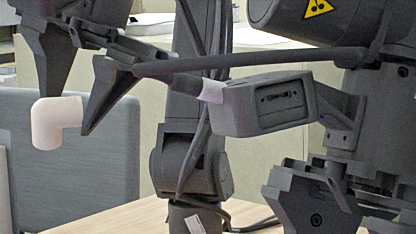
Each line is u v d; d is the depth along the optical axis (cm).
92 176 144.5
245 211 103.7
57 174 148.8
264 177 157.7
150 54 66.9
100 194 143.8
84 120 69.8
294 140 151.4
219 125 40.6
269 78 39.6
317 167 44.8
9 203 129.8
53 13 61.4
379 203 42.1
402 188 41.0
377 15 40.5
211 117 41.4
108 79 67.2
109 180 142.5
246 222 99.3
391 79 41.3
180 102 86.0
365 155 41.3
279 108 39.0
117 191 141.8
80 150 145.5
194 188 84.5
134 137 140.2
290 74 39.7
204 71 84.3
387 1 40.3
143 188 181.6
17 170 154.0
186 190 85.3
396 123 41.1
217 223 88.2
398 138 41.0
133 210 105.8
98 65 66.5
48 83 71.6
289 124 39.0
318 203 47.8
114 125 141.0
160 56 67.3
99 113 71.0
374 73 41.7
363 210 43.0
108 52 67.9
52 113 69.0
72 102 69.8
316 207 47.8
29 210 153.2
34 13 61.3
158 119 174.7
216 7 85.5
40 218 151.9
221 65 36.8
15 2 62.0
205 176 83.2
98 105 69.1
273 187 48.8
